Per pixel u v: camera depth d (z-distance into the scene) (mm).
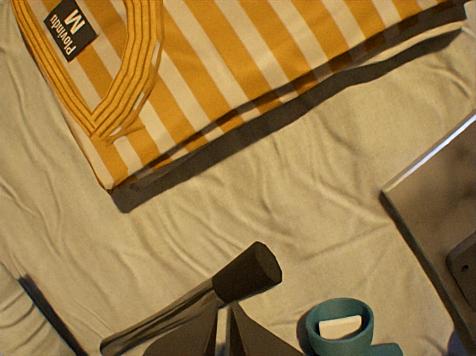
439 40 173
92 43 167
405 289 229
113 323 283
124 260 258
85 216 251
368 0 142
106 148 188
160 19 158
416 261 220
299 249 231
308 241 228
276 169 216
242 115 179
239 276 211
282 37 155
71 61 173
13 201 260
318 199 217
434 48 175
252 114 180
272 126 208
